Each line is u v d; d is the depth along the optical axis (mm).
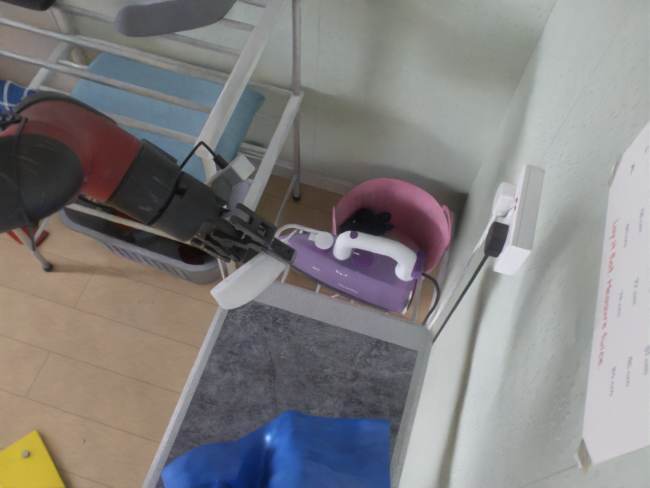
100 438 1824
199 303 2037
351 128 1944
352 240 1043
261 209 2215
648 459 391
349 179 2188
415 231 2145
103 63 1741
